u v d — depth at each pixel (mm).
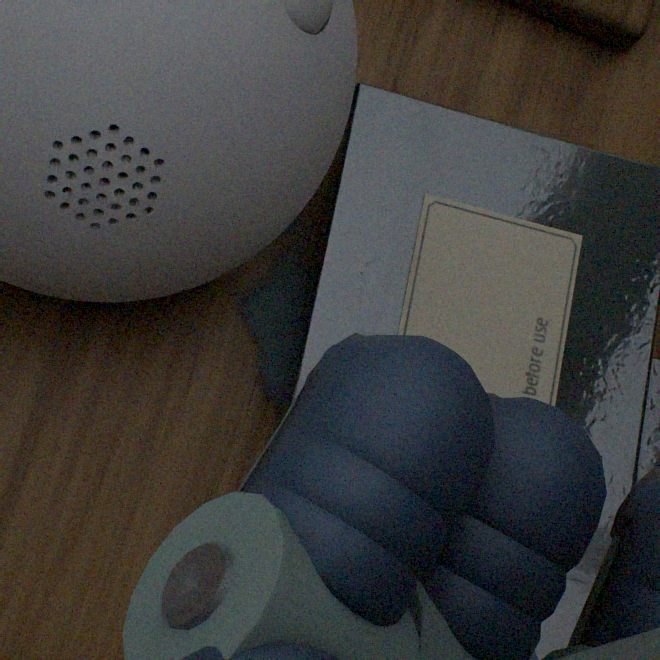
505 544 85
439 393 75
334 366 78
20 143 179
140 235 190
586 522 87
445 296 233
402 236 234
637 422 237
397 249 233
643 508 93
